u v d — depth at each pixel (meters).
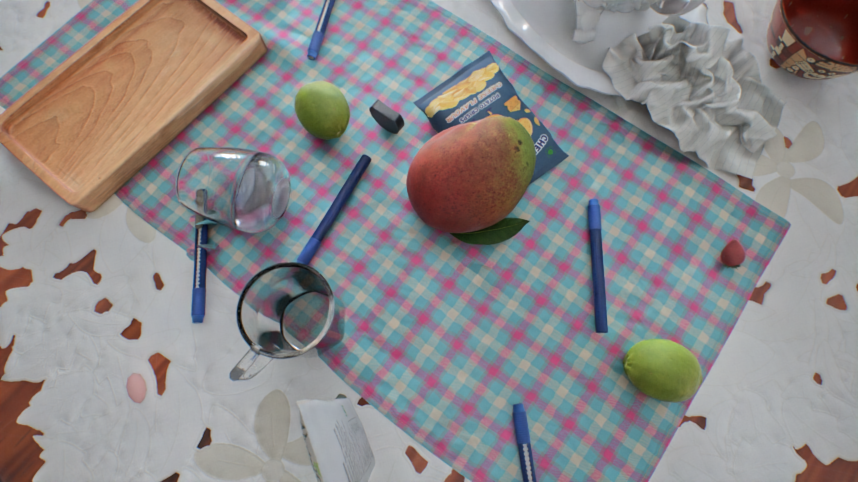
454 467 0.454
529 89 0.577
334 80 0.576
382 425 0.464
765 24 0.611
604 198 0.537
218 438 0.459
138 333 0.487
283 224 0.522
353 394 0.472
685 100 0.547
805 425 0.471
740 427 0.469
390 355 0.483
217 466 0.451
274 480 0.449
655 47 0.579
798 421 0.472
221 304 0.496
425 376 0.478
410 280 0.506
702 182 0.544
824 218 0.535
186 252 0.512
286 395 0.471
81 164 0.523
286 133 0.554
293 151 0.548
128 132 0.535
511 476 0.452
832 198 0.542
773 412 0.474
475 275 0.509
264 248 0.513
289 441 0.459
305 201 0.530
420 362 0.481
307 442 0.305
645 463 0.458
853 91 0.584
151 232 0.517
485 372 0.480
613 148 0.555
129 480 0.447
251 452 0.455
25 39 0.587
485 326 0.493
